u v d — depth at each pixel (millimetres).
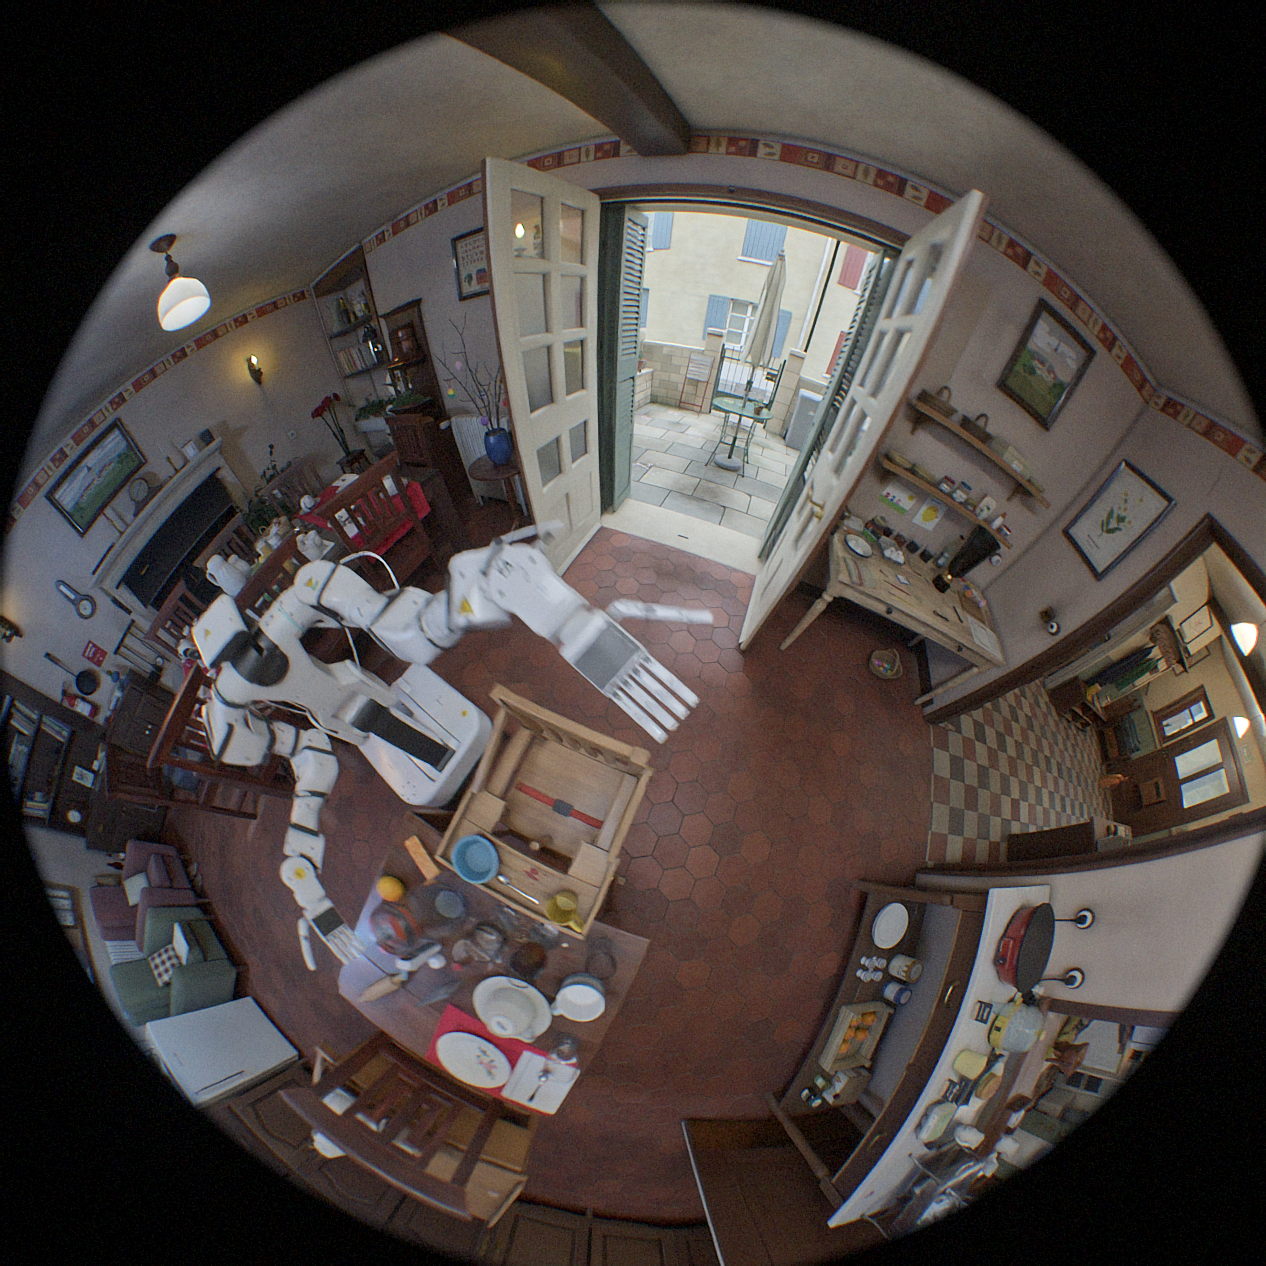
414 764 966
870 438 656
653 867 1171
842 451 944
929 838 1208
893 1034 464
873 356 744
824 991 794
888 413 571
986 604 1290
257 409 881
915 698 1722
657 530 2335
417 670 1173
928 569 1330
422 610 404
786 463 3393
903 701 1703
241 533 1318
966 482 973
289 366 927
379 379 1790
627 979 447
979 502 975
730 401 2579
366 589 485
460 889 516
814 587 2025
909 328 410
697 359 3418
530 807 792
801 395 3015
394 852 527
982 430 673
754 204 418
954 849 1147
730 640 1845
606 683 362
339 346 1234
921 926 824
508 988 389
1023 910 313
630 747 518
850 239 478
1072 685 1557
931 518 1235
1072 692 1539
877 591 1160
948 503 1008
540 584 326
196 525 689
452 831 564
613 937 504
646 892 1107
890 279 534
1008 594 1107
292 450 1425
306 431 1466
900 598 1148
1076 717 1544
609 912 676
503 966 429
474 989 378
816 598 2097
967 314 394
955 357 577
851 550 1232
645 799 1336
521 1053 291
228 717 274
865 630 2000
